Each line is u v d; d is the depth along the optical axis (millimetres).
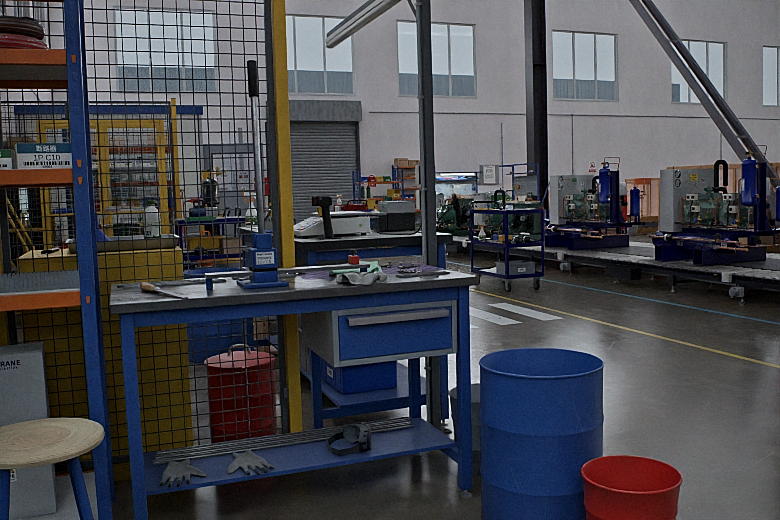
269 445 2707
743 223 7115
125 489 2734
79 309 2720
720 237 7143
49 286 2146
